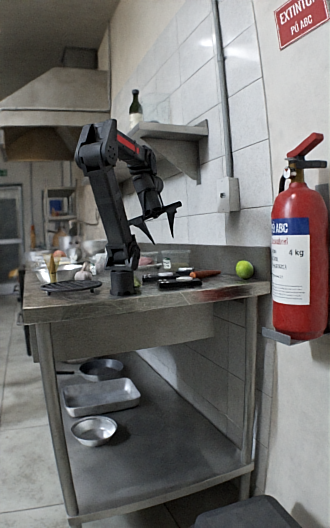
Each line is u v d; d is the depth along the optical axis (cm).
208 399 139.8
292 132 86.3
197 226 140.7
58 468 80.1
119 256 86.9
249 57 97.6
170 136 126.4
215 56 115.6
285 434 94.6
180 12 137.1
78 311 78.1
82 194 409.7
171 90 153.7
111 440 123.0
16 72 329.2
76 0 220.6
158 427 132.1
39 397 206.8
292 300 72.0
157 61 166.6
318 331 71.7
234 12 100.8
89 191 360.6
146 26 179.7
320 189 78.9
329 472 76.5
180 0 137.3
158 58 165.1
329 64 70.4
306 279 70.4
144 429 130.9
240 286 94.5
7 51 282.3
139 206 208.1
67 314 77.2
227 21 105.3
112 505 86.6
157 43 164.7
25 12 226.0
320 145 77.6
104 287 100.2
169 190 164.6
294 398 91.3
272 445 100.4
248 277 100.9
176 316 103.7
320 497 78.5
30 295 89.9
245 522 73.0
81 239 344.4
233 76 107.0
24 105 235.5
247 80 100.3
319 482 79.6
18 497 113.0
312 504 81.2
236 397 119.3
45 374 77.9
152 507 110.9
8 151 349.5
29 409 189.9
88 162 75.6
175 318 103.7
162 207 99.1
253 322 99.7
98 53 301.3
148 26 176.8
